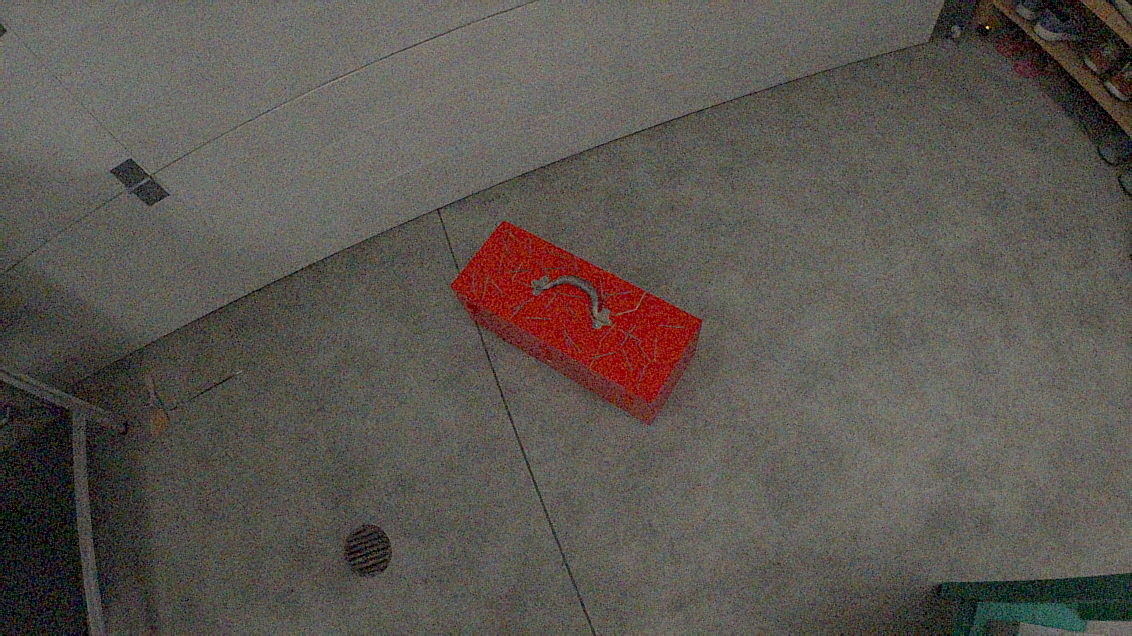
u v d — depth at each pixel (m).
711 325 1.288
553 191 1.518
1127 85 1.170
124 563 1.199
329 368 1.374
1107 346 1.096
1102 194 1.283
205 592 1.149
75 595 0.940
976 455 1.059
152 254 1.223
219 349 1.450
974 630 0.789
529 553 1.120
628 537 1.109
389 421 1.290
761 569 1.041
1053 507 0.970
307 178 1.256
